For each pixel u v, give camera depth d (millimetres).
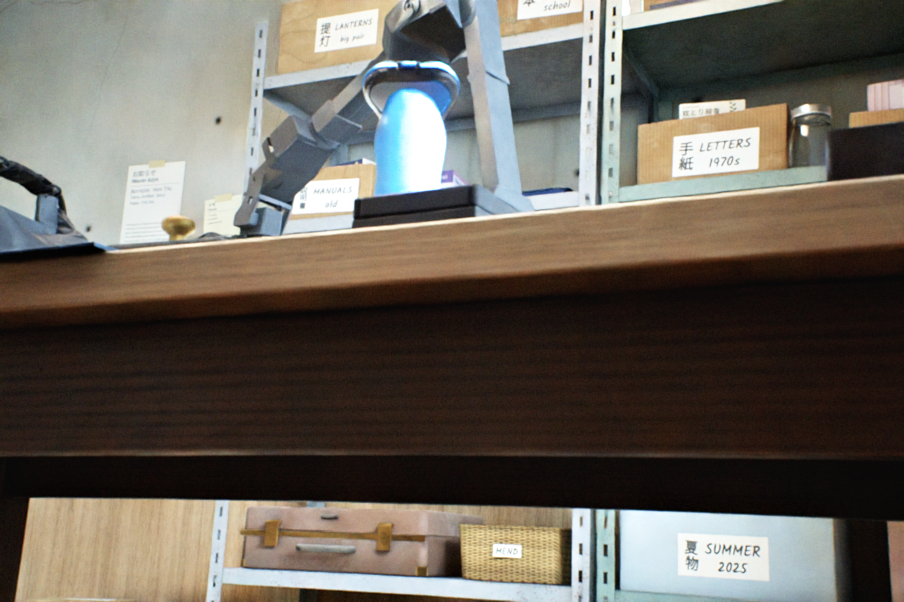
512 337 582
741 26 2393
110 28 3593
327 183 2665
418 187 756
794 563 2034
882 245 470
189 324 676
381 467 1327
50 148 3601
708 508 1154
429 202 578
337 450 614
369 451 607
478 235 553
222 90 3345
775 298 528
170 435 665
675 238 509
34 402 716
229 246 619
